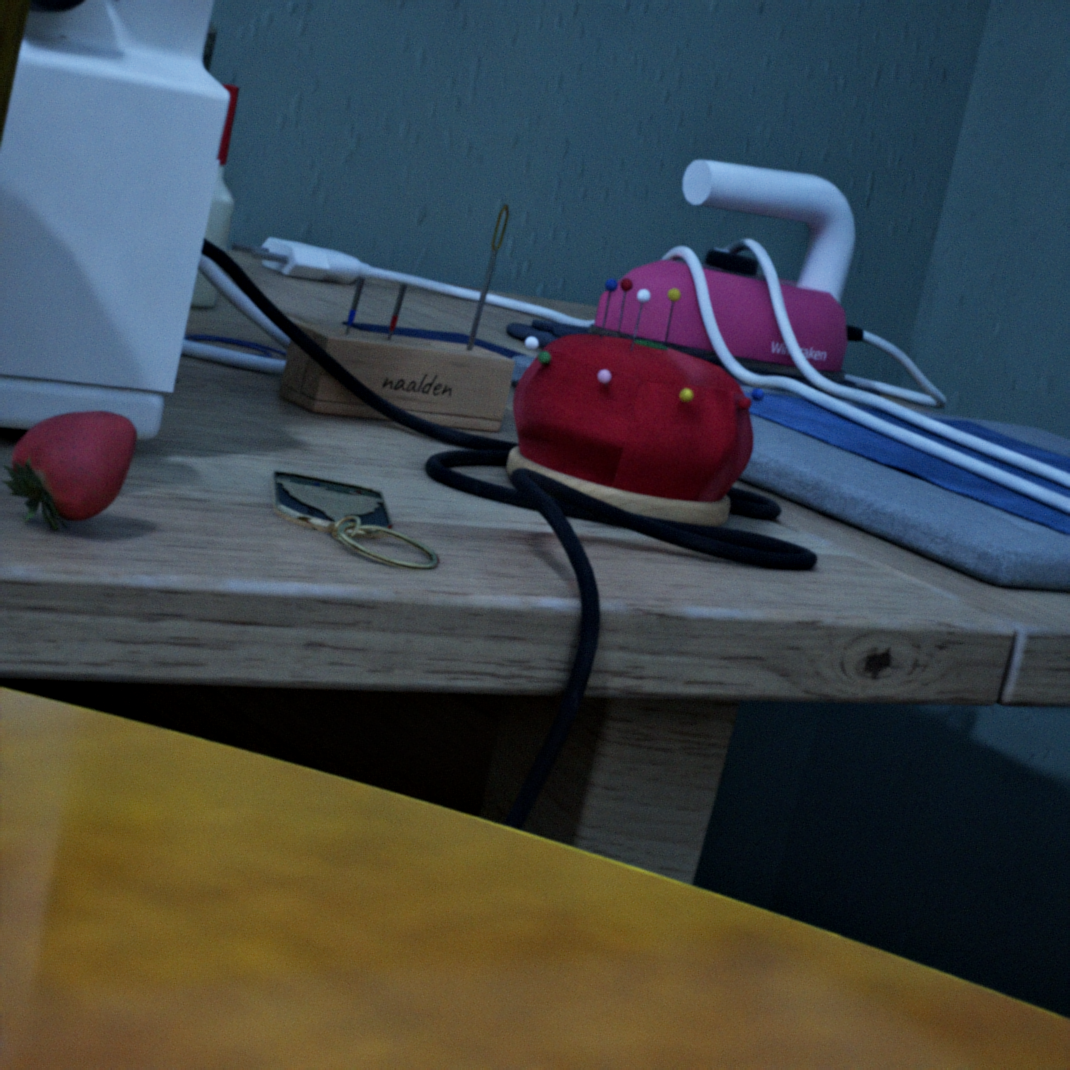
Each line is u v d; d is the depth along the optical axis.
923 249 1.478
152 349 0.615
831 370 1.097
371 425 0.755
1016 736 1.404
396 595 0.542
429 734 0.739
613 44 1.302
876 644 0.635
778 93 1.378
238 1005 0.262
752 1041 0.283
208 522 0.567
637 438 0.676
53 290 0.595
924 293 1.486
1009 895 1.399
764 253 1.080
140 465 0.614
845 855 1.508
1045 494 0.827
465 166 1.270
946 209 1.475
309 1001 0.267
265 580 0.524
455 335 1.026
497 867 0.326
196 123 0.605
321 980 0.274
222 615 0.517
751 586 0.637
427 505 0.647
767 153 1.385
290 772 0.346
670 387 0.681
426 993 0.277
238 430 0.695
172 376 0.621
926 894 1.451
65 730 0.342
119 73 0.590
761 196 1.074
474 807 0.718
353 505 0.612
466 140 1.265
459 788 0.725
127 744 0.342
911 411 0.977
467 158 1.269
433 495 0.663
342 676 0.539
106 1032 0.247
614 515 0.645
